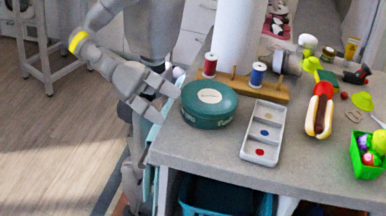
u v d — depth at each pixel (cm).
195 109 69.3
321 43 327.4
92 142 188.1
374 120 80.8
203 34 223.9
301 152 68.9
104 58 73.9
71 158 176.4
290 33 224.9
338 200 61.2
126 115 108.4
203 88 75.4
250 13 77.8
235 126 73.3
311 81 91.7
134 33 97.6
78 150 181.8
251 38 82.6
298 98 84.3
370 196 60.0
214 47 87.8
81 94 220.7
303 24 360.1
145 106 64.5
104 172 172.3
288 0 254.7
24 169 164.5
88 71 242.5
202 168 64.8
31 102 208.1
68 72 220.6
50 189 157.8
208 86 76.2
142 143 112.4
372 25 270.1
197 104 70.8
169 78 116.1
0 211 139.6
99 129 197.0
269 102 78.4
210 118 69.2
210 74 83.0
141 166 81.4
